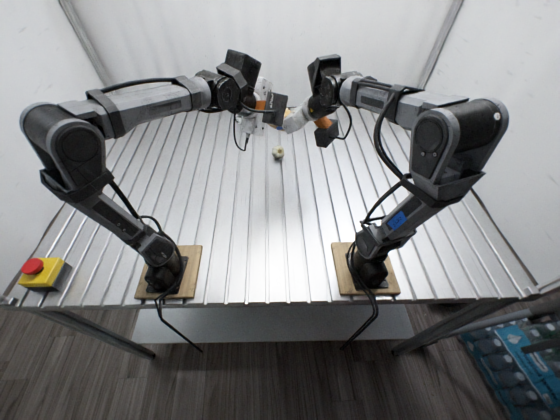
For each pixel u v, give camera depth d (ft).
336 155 3.069
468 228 2.381
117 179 2.906
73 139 1.011
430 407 3.844
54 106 1.091
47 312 2.314
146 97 1.262
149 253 1.663
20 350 4.469
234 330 3.879
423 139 1.057
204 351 4.386
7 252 2.133
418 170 1.126
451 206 2.545
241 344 4.438
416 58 3.258
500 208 2.356
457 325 2.751
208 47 3.136
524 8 2.093
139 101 1.234
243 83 1.692
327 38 3.078
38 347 4.491
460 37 2.798
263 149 3.168
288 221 2.483
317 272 2.151
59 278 2.099
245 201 2.655
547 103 1.943
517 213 2.187
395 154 3.048
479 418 3.752
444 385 4.006
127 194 2.759
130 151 3.211
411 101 1.149
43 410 3.942
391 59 3.267
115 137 1.212
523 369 3.551
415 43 3.117
